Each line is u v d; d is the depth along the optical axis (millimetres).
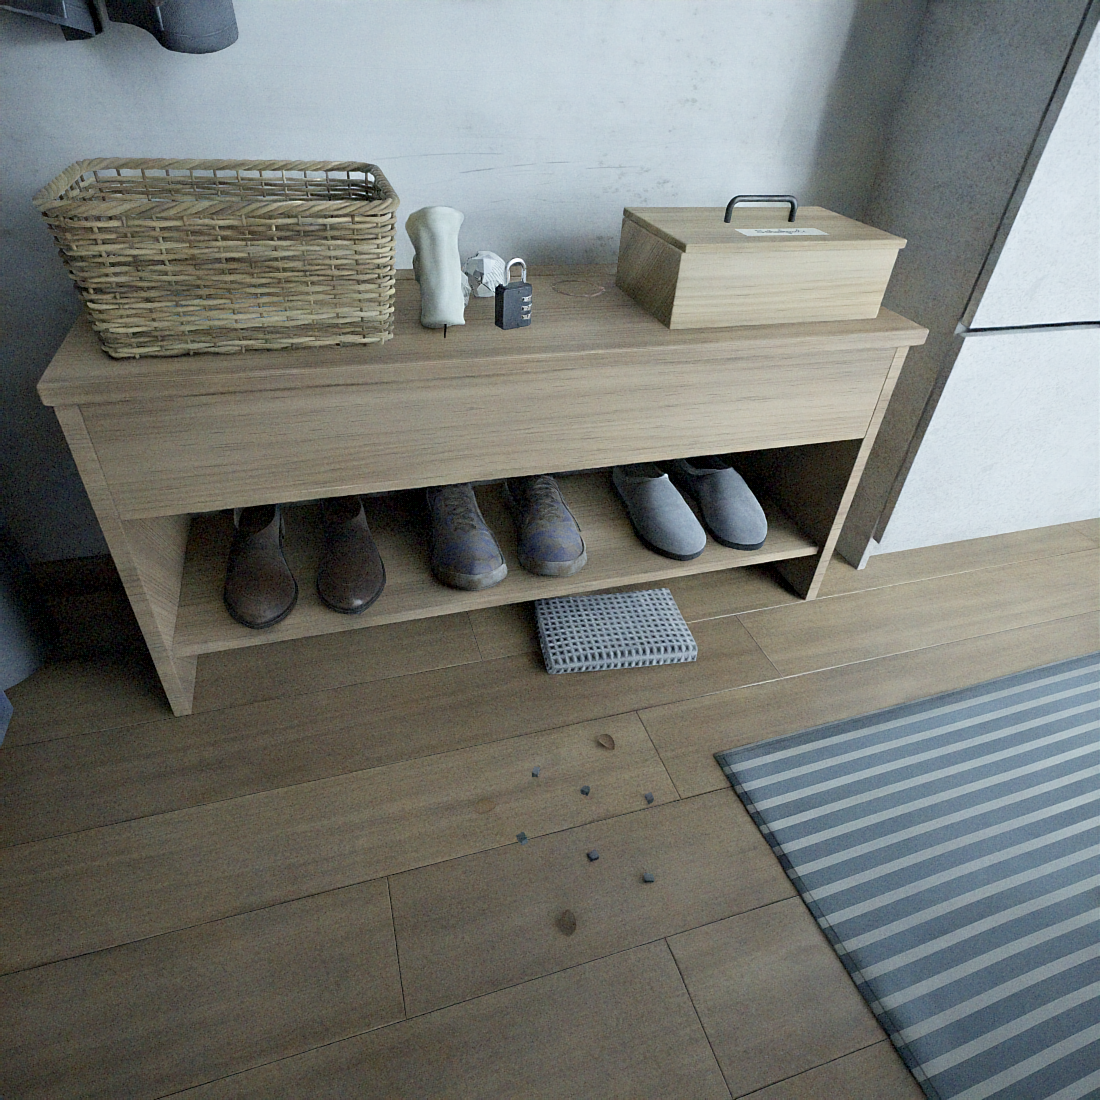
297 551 1012
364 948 690
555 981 677
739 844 802
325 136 835
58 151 770
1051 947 726
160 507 728
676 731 926
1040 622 1149
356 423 739
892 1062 639
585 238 999
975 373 1010
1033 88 831
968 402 1041
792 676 1019
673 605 1088
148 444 686
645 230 840
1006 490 1194
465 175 905
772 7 899
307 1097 594
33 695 911
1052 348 1028
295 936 695
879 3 934
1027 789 881
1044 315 985
